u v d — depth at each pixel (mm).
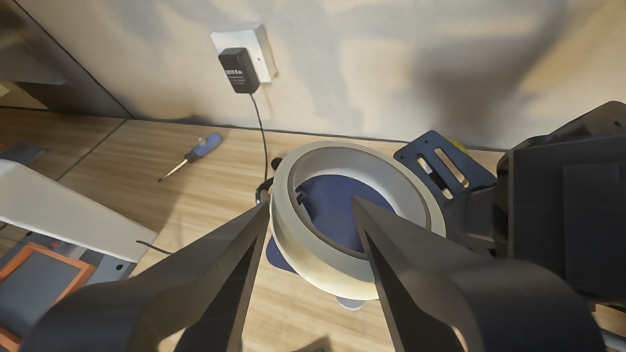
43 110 809
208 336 69
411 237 66
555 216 66
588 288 57
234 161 475
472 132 387
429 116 385
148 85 529
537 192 71
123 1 371
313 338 266
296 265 100
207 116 563
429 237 65
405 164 189
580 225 60
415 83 345
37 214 244
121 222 328
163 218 411
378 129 441
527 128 354
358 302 236
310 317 279
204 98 511
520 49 274
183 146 534
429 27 282
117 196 465
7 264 367
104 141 602
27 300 336
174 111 585
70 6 408
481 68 303
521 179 75
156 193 453
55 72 585
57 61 552
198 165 485
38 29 480
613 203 56
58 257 360
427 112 380
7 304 337
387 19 287
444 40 289
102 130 639
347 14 295
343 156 150
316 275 94
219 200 416
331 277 89
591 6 229
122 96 596
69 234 273
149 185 470
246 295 81
